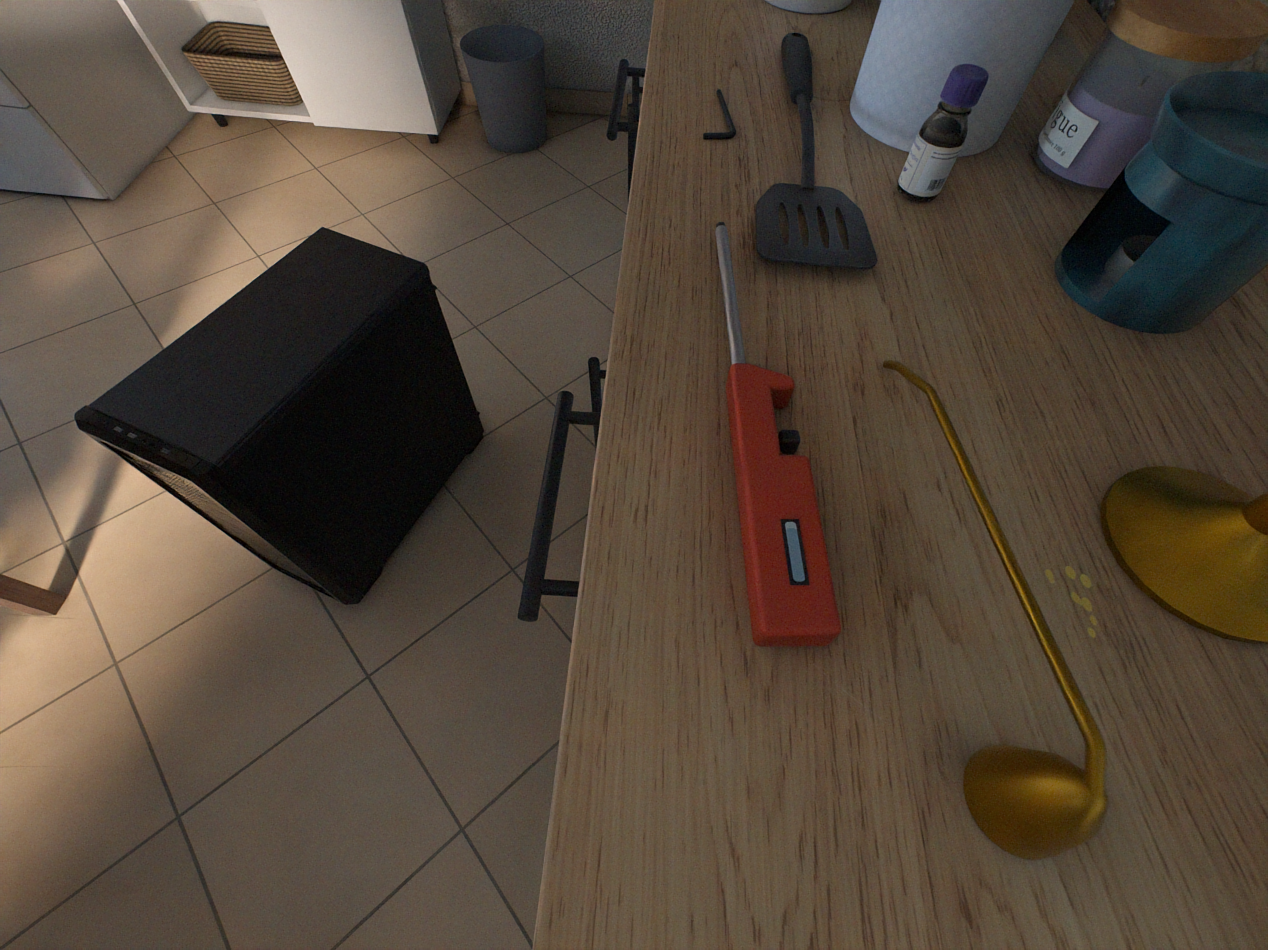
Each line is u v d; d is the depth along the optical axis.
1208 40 0.350
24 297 1.482
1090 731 0.177
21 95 1.476
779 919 0.193
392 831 0.901
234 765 0.942
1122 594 0.260
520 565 1.146
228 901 0.852
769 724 0.225
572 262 1.643
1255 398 0.327
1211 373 0.336
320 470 0.864
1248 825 0.214
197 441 0.712
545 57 1.953
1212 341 0.351
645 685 0.231
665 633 0.243
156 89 1.826
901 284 0.369
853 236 0.380
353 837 0.896
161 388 0.754
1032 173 0.444
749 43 0.548
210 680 1.010
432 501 1.215
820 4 0.580
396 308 0.886
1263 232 0.296
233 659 1.030
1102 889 0.202
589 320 1.520
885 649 0.242
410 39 1.640
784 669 0.236
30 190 1.678
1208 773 0.223
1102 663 0.243
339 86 1.756
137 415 0.729
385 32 1.630
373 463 0.972
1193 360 0.342
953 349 0.339
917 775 0.217
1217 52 0.353
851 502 0.280
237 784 0.928
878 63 0.436
